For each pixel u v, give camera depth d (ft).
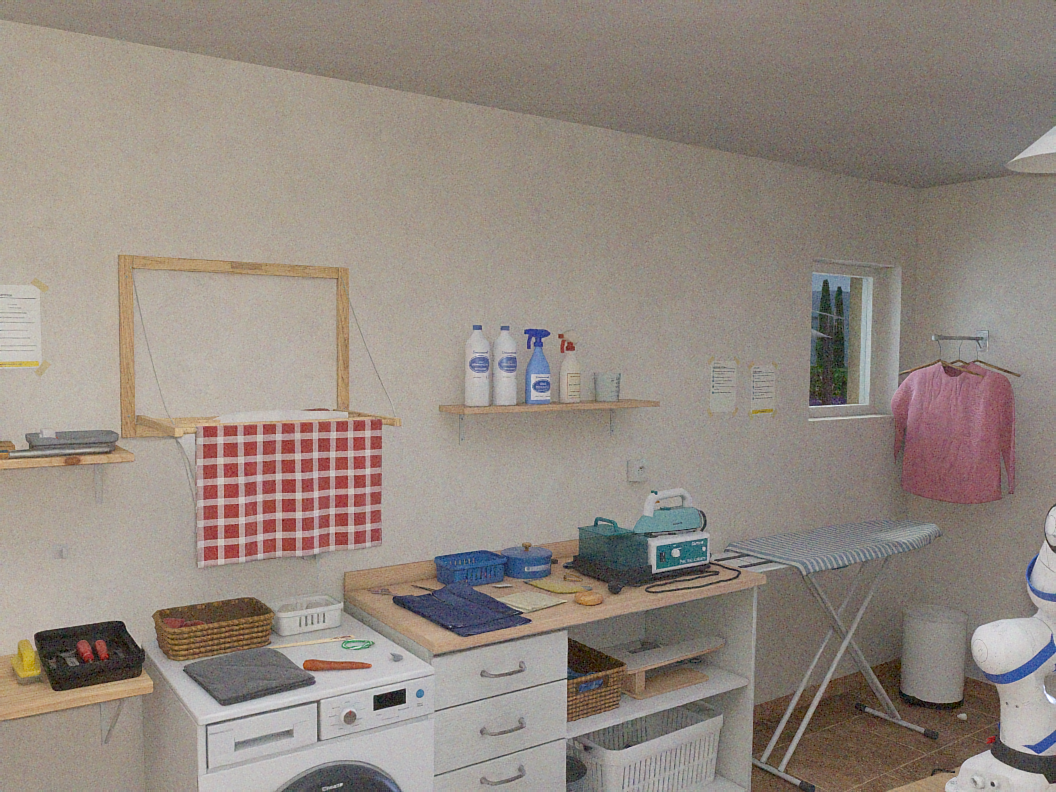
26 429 7.648
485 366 9.761
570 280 10.859
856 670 14.604
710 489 12.425
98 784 8.125
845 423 14.063
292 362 8.957
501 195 10.238
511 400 9.977
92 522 7.987
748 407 12.771
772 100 9.684
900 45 7.856
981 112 10.017
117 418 8.060
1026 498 13.531
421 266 9.712
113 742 8.182
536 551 10.125
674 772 10.091
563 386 10.481
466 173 9.963
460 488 10.144
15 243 7.522
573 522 11.090
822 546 11.632
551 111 10.253
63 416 7.807
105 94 7.850
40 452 7.093
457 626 8.062
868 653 14.767
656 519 10.140
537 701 8.490
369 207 9.332
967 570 14.335
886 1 6.861
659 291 11.686
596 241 11.052
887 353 14.959
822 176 13.425
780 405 13.161
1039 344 13.312
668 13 7.191
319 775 6.962
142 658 7.175
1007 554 13.792
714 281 12.248
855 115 10.250
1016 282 13.568
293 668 7.362
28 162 7.541
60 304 7.745
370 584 9.467
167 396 8.296
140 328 8.129
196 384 8.439
